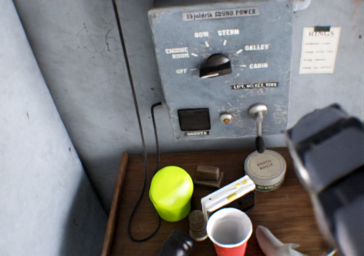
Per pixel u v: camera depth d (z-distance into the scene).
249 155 0.867
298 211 0.783
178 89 0.679
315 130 0.297
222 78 0.657
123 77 0.816
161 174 0.757
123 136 0.939
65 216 0.853
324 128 0.291
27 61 0.725
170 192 0.750
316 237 0.730
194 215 0.746
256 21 0.578
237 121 0.722
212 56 0.619
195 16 0.577
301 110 0.850
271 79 0.652
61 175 0.852
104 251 0.748
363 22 0.687
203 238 0.766
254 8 0.562
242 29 0.589
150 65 0.791
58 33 0.746
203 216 0.739
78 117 0.904
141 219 0.825
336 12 0.679
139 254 0.760
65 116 0.904
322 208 0.227
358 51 0.733
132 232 0.802
